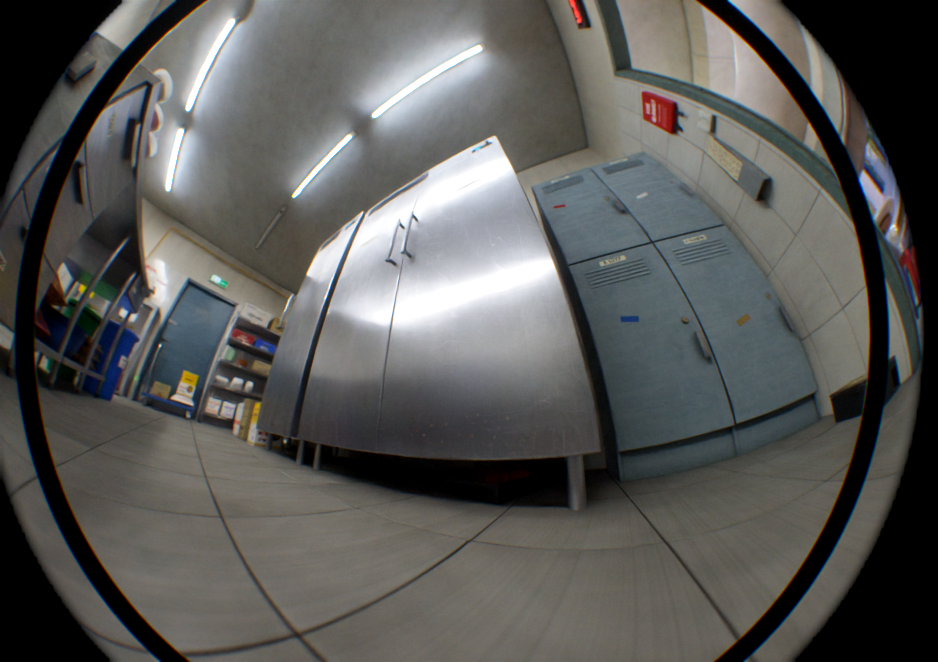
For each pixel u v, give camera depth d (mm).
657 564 129
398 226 1093
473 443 493
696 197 666
